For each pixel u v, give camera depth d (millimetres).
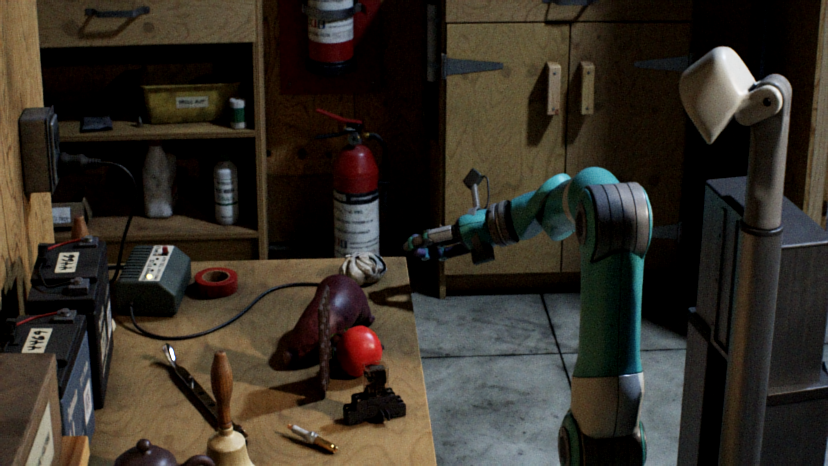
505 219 2172
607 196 1879
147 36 4077
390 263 2344
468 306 4357
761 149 1718
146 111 4242
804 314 1888
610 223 1867
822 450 1954
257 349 2086
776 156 1713
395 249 4719
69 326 1785
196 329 2139
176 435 1876
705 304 2076
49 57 4483
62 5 4031
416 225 4747
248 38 4098
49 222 2300
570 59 4154
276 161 4644
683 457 2182
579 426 1976
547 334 4199
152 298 2160
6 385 1183
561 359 4093
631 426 1963
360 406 1895
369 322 2146
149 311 2167
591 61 4152
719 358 2031
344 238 4395
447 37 4111
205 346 2093
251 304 2203
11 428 1122
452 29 4104
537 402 3856
